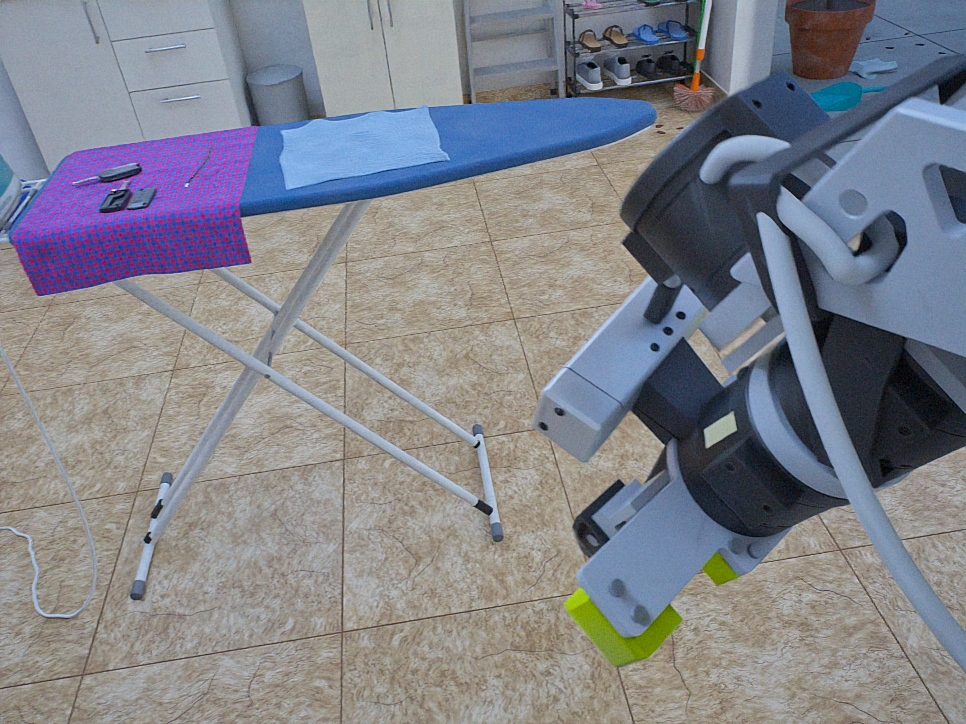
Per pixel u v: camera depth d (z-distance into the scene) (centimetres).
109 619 179.0
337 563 185.5
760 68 370.6
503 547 184.6
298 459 215.1
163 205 135.4
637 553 28.4
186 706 160.2
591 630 28.8
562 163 351.2
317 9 344.7
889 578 168.3
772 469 26.1
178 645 171.9
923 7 481.2
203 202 134.7
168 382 248.8
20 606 184.3
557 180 337.9
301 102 378.4
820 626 161.0
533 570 178.7
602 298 263.1
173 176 145.6
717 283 24.5
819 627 160.8
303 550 189.6
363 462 211.7
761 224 19.8
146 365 257.4
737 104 23.0
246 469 213.9
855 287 19.7
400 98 370.3
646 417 31.1
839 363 21.4
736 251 23.7
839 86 381.4
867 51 428.7
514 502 195.4
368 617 172.9
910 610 161.9
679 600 168.9
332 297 279.9
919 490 186.3
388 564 183.9
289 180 139.1
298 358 252.4
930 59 410.1
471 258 292.3
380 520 194.8
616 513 31.2
